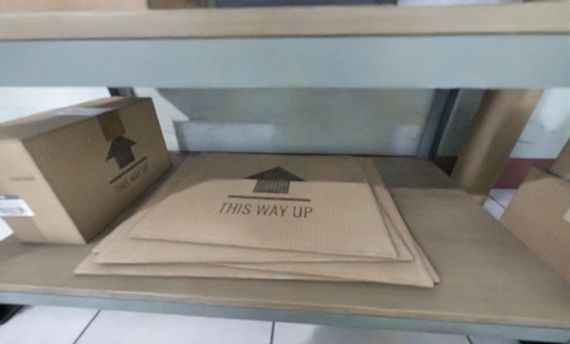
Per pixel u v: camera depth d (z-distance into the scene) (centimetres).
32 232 35.5
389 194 45.9
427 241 36.5
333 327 35.0
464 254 34.1
